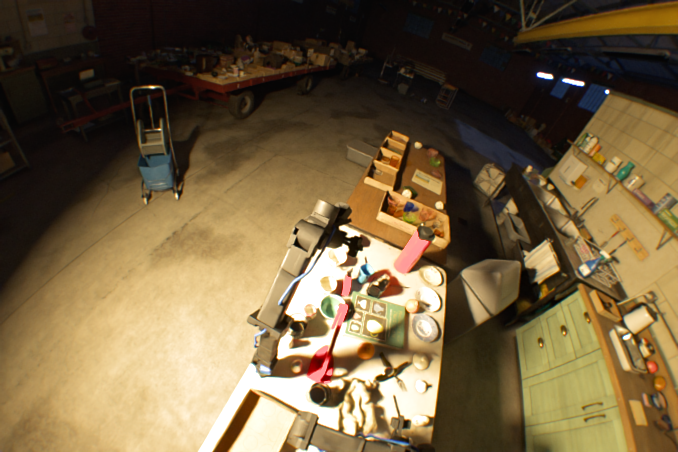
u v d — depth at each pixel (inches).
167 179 80.72
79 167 83.29
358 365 34.43
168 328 53.83
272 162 120.55
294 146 138.23
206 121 138.22
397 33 680.26
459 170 178.18
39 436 25.50
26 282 45.45
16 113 83.53
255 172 111.05
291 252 20.12
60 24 95.01
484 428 51.93
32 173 72.14
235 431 23.95
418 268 52.48
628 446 22.81
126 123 115.28
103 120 104.18
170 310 57.30
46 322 41.80
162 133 75.36
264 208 95.23
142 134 74.29
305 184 113.49
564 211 93.51
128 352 46.15
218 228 82.08
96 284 54.34
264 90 206.46
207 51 153.23
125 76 165.63
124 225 71.10
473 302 58.13
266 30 306.09
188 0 179.60
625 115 70.19
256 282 71.25
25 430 24.64
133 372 43.55
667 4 20.49
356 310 40.38
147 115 119.04
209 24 219.34
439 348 39.25
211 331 56.99
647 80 218.66
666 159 49.06
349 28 587.01
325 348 35.11
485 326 78.38
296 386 30.19
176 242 73.03
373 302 42.33
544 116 528.46
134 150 101.40
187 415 41.46
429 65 709.22
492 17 549.96
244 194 98.23
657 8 23.55
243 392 27.80
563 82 476.28
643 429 24.13
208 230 80.25
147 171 73.82
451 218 124.31
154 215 77.99
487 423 53.05
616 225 65.06
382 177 77.52
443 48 660.52
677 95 170.68
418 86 486.29
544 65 567.36
